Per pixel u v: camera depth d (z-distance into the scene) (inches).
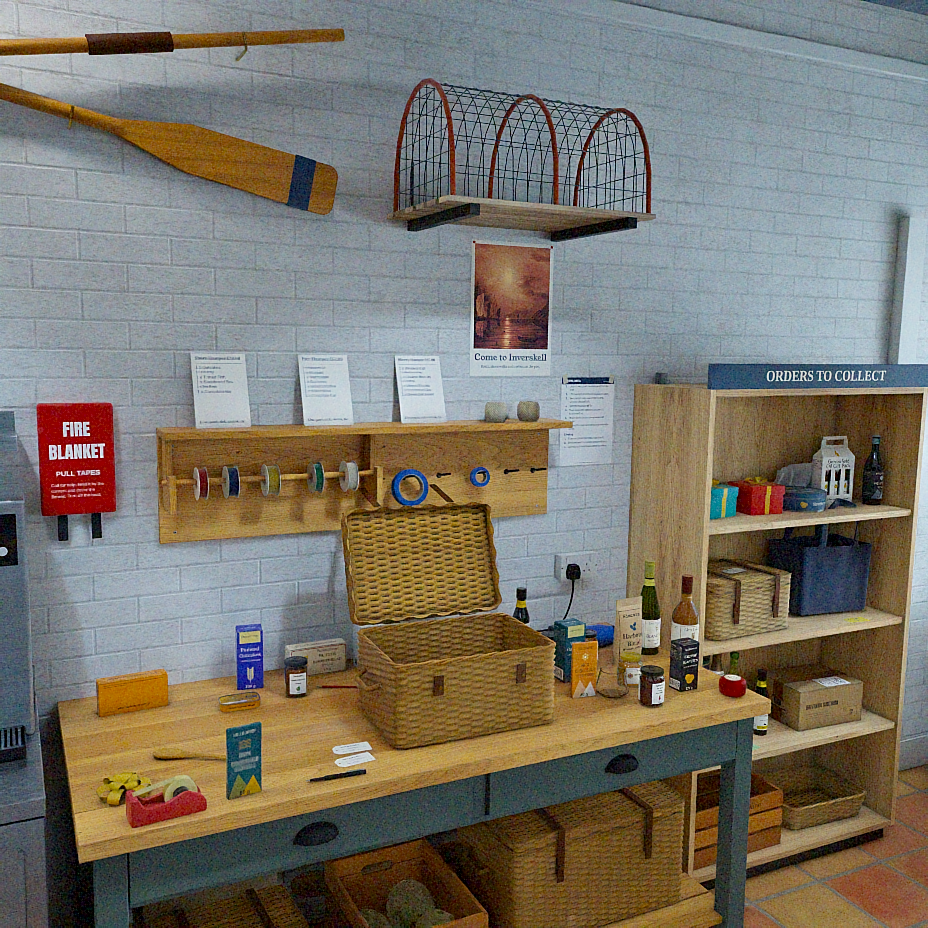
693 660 103.48
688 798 119.97
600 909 102.67
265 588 106.82
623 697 101.40
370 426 104.33
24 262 91.81
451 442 114.17
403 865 104.59
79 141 92.63
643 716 96.31
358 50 103.80
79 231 93.61
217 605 104.59
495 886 100.87
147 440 99.00
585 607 127.34
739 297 132.46
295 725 92.71
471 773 85.50
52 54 90.70
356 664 109.26
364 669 93.76
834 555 132.66
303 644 106.66
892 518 134.67
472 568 105.25
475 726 90.34
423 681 87.37
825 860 132.42
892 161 142.24
